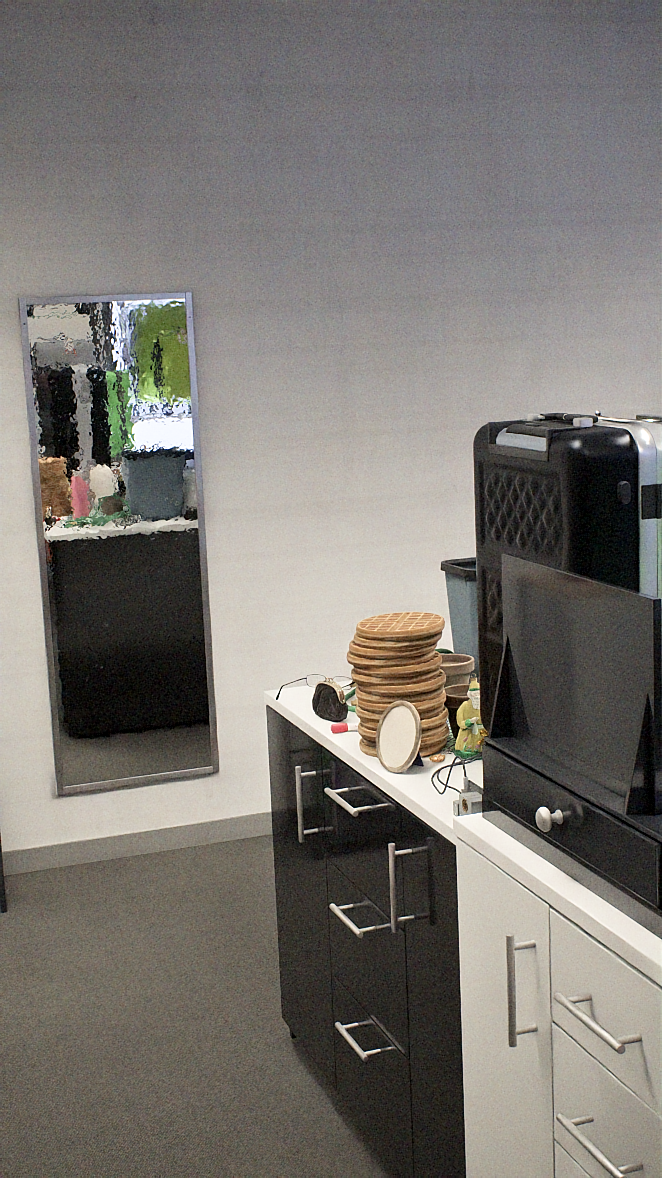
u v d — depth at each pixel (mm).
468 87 5228
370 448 5315
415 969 2894
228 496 5175
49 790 5130
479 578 2881
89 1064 3793
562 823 2173
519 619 2340
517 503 2706
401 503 5384
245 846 5292
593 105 5388
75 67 4798
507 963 2211
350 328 5223
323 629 5362
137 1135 3455
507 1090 2367
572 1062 2144
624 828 2006
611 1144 2058
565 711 2227
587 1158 2130
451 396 5383
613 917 2036
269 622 5292
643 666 2007
